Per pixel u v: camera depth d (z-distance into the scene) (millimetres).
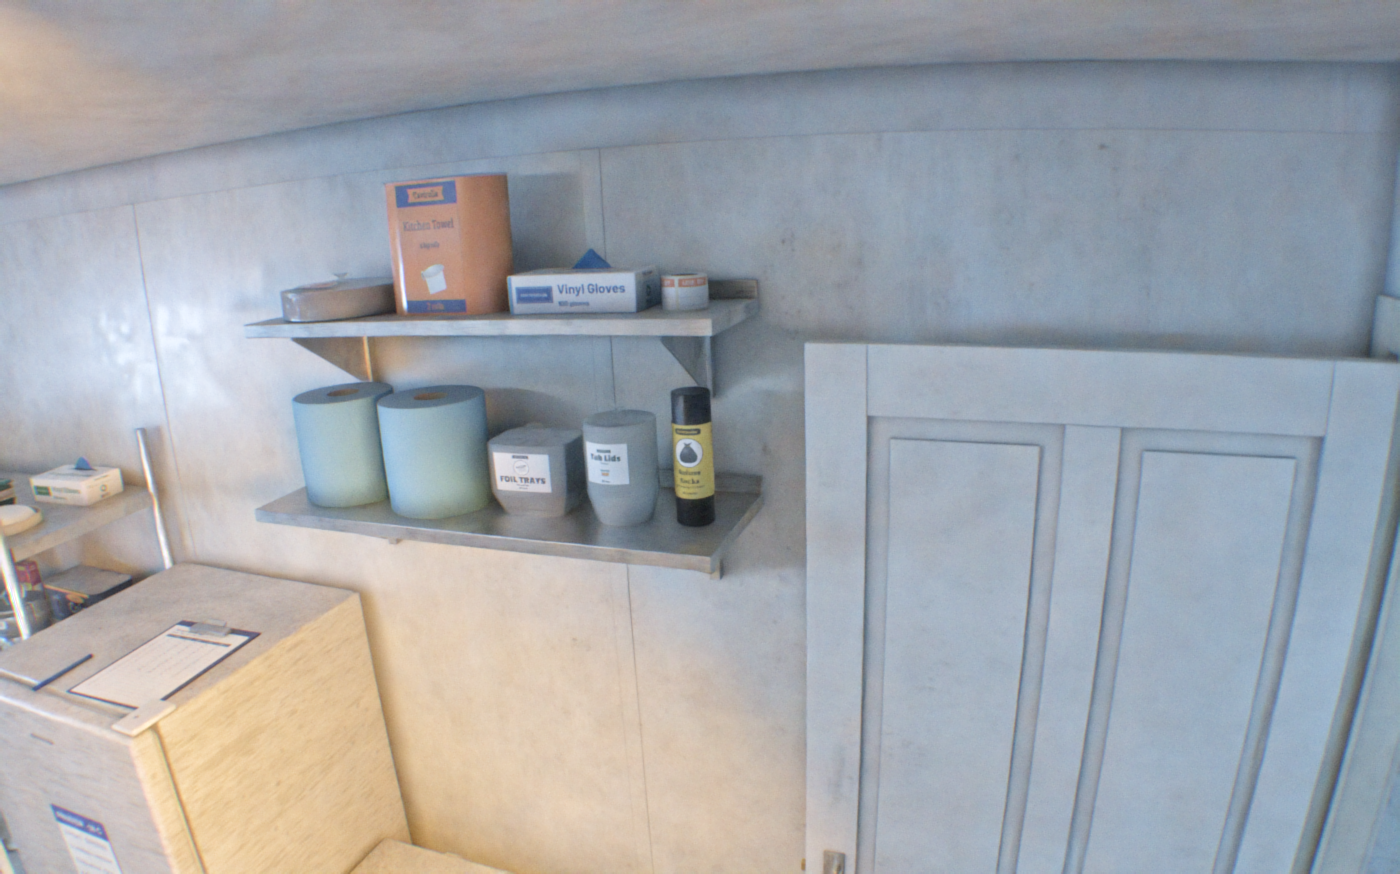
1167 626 1288
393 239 1462
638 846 1910
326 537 1950
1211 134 1189
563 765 1911
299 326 1498
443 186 1396
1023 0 816
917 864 1550
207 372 1938
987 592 1367
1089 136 1246
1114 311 1305
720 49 1109
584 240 1550
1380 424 1107
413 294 1473
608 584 1735
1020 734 1422
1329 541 1171
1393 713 1241
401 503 1515
